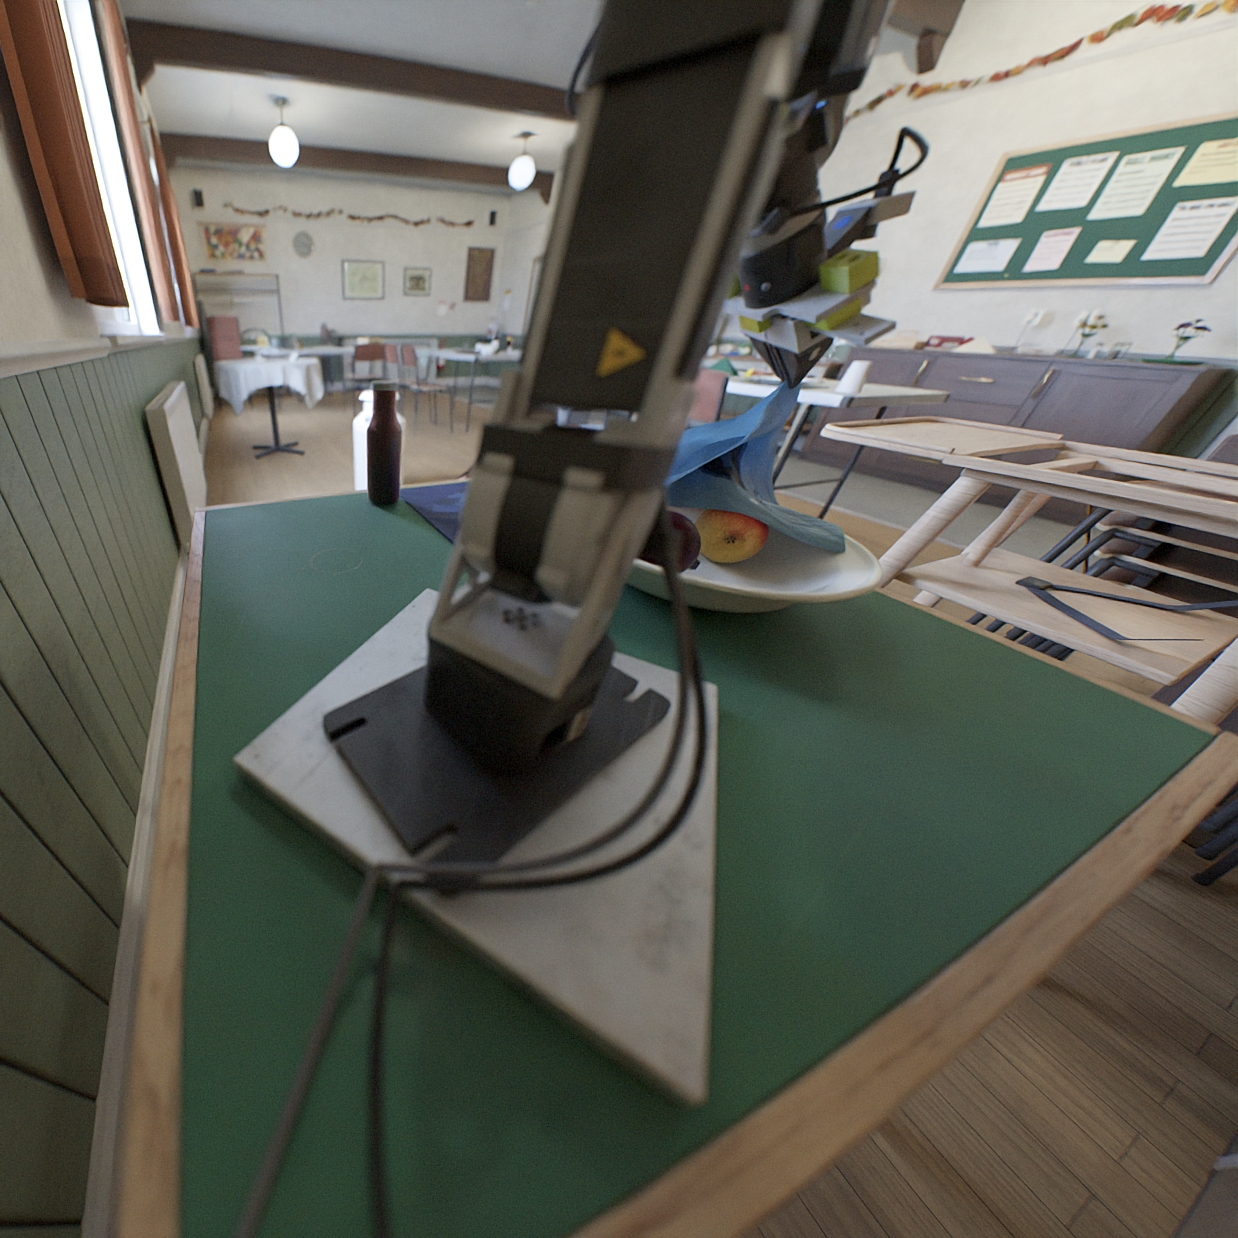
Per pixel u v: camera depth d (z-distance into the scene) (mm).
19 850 458
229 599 446
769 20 121
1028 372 2422
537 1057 161
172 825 241
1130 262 2237
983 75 2578
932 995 172
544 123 4602
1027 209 2532
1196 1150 499
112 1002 577
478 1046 164
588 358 182
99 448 982
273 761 258
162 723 1048
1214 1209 427
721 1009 171
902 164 3006
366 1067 159
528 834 218
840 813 242
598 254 170
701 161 143
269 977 182
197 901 208
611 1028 156
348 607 433
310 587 466
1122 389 2138
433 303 7579
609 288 170
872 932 192
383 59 3438
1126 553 843
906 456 2992
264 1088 154
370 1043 164
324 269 6816
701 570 481
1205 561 813
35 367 692
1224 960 671
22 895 447
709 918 186
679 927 183
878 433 807
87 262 871
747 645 377
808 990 175
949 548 2122
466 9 2912
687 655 190
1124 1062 579
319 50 3298
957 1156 520
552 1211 129
